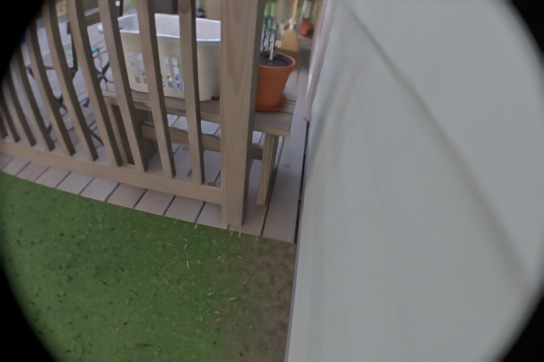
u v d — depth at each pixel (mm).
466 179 158
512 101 120
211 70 863
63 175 1155
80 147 1325
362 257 302
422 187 205
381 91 359
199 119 825
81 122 891
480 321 115
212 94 953
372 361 214
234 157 845
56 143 1321
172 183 1013
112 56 696
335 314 355
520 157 109
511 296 102
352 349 256
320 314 443
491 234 127
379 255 265
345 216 400
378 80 383
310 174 1018
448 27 198
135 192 1149
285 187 1315
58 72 749
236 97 704
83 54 700
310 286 593
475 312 121
